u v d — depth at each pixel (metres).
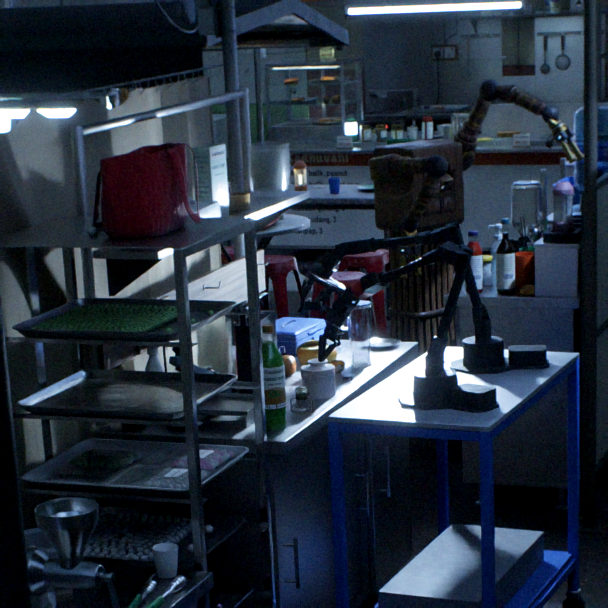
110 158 4.255
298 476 5.034
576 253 6.421
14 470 0.583
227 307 4.535
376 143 12.061
